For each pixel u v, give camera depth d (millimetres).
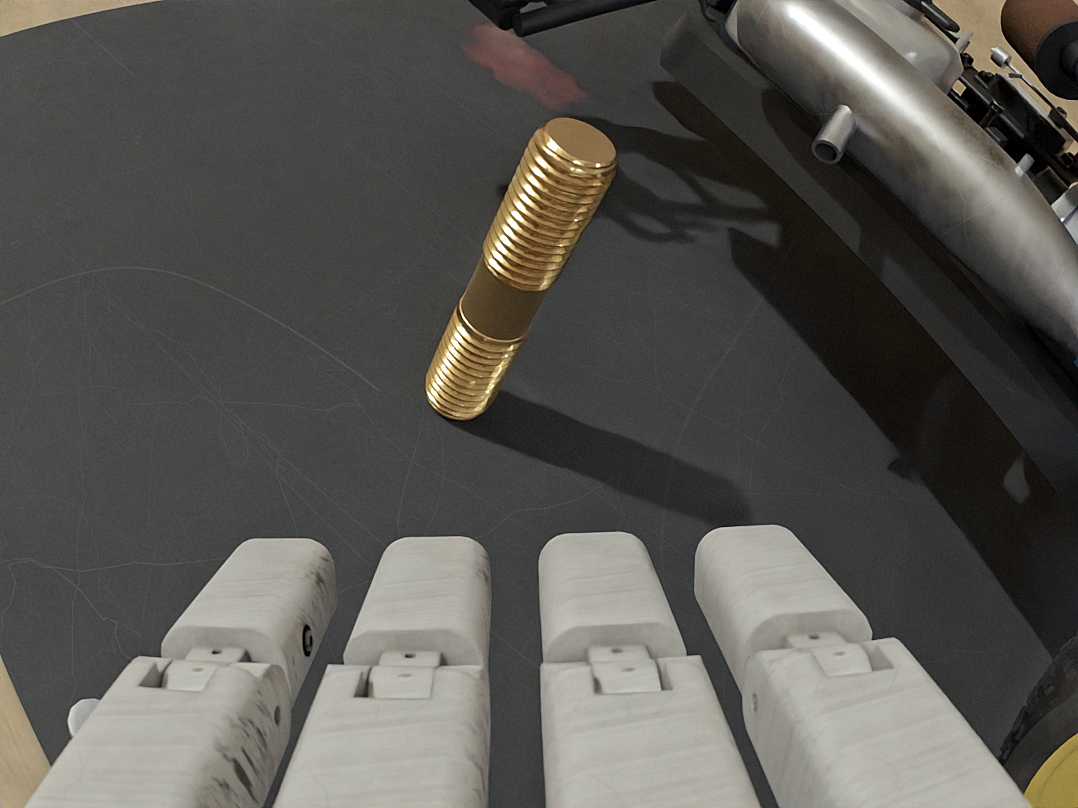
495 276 200
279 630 85
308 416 223
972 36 553
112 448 195
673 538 243
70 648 163
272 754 74
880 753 58
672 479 257
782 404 298
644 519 244
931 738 58
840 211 248
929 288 234
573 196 181
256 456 210
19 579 166
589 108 377
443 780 58
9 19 283
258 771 69
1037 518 322
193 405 211
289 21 338
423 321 258
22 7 290
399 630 83
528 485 236
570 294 291
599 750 61
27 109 252
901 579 268
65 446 190
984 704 248
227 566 99
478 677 75
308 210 270
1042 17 221
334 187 281
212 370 220
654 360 286
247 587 93
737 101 263
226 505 199
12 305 206
